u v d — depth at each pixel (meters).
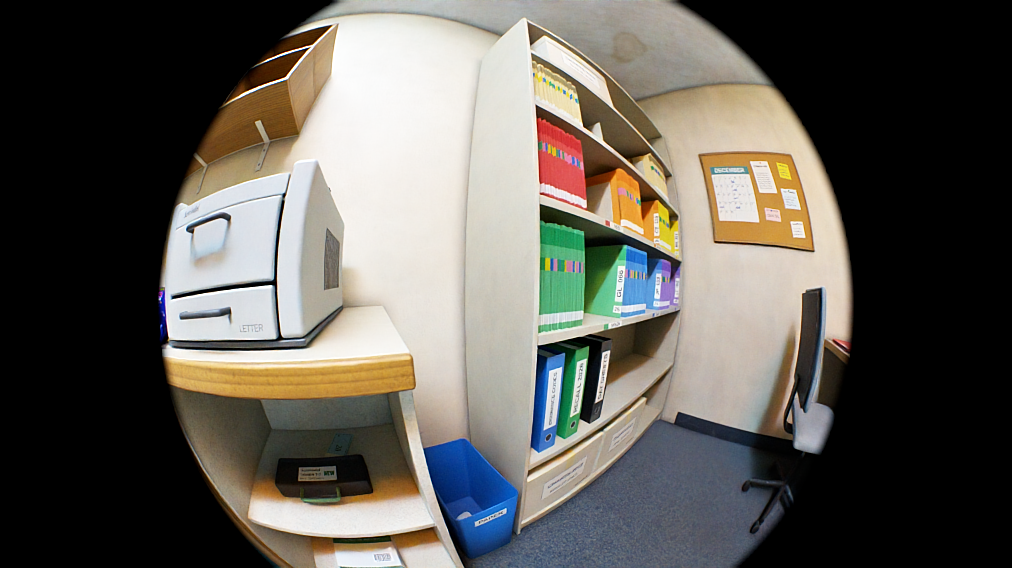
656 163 0.897
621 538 0.449
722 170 0.731
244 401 0.256
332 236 0.325
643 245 0.794
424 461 0.256
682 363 1.149
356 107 0.433
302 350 0.178
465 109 0.656
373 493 0.328
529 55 0.381
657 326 1.290
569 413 0.615
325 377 0.159
